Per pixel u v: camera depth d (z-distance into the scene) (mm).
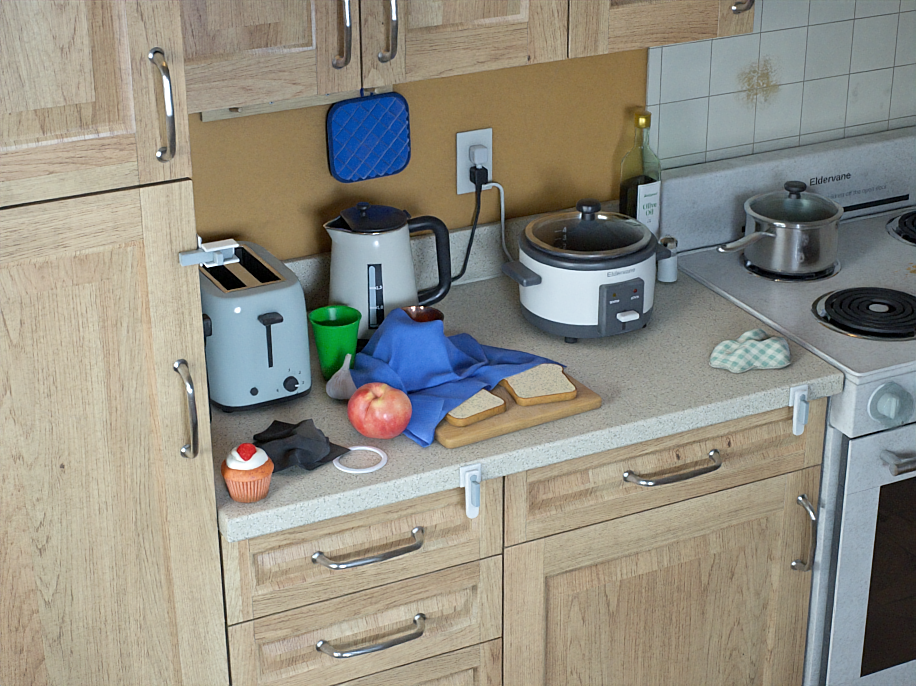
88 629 2438
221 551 2492
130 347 2310
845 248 3337
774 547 2977
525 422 2665
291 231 3027
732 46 3277
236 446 2482
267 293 2675
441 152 3099
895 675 3141
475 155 3094
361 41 2587
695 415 2733
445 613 2708
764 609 3023
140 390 2342
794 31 3327
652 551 2859
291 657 2610
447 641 2729
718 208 3322
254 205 2978
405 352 2762
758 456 2879
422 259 3139
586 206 2938
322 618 2606
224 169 2929
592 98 3195
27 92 2120
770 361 2852
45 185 2172
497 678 2803
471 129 3108
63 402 2293
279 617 2571
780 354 2852
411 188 3099
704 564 2912
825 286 3170
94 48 2137
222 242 2293
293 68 2554
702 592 2934
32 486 2318
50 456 2313
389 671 2700
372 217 2870
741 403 2766
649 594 2882
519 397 2704
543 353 2917
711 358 2874
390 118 3002
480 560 2698
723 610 2972
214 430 2676
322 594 2590
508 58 2704
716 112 3317
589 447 2663
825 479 2955
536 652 2819
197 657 2534
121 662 2481
